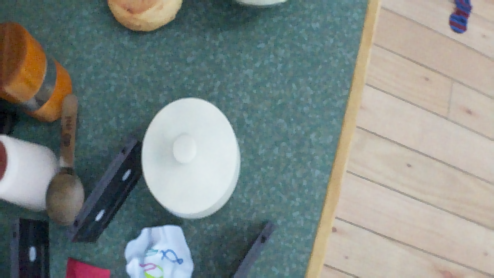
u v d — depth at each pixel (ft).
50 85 1.245
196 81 1.415
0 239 1.327
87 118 1.400
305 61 1.421
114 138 1.385
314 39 1.435
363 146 4.386
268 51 1.430
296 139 1.371
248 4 1.275
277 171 1.354
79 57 1.444
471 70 4.523
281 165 1.357
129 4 1.372
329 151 1.362
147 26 1.382
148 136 1.159
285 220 1.324
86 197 1.281
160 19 1.373
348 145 1.363
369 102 4.473
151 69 1.427
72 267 1.287
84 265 1.276
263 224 1.323
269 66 1.420
